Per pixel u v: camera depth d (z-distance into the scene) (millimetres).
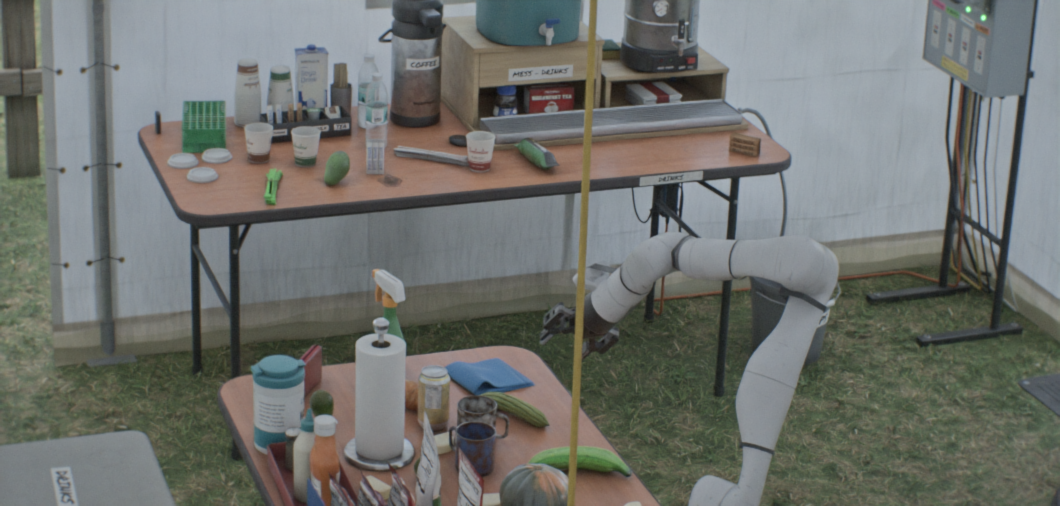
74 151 6149
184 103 6068
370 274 6638
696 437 6111
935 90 7158
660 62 6233
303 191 5662
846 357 6606
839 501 5768
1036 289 6968
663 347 6663
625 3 6289
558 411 4547
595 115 6210
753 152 6071
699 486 3576
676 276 7041
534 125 6104
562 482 4027
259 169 5799
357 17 6326
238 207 5536
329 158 5712
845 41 6963
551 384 4665
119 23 6067
